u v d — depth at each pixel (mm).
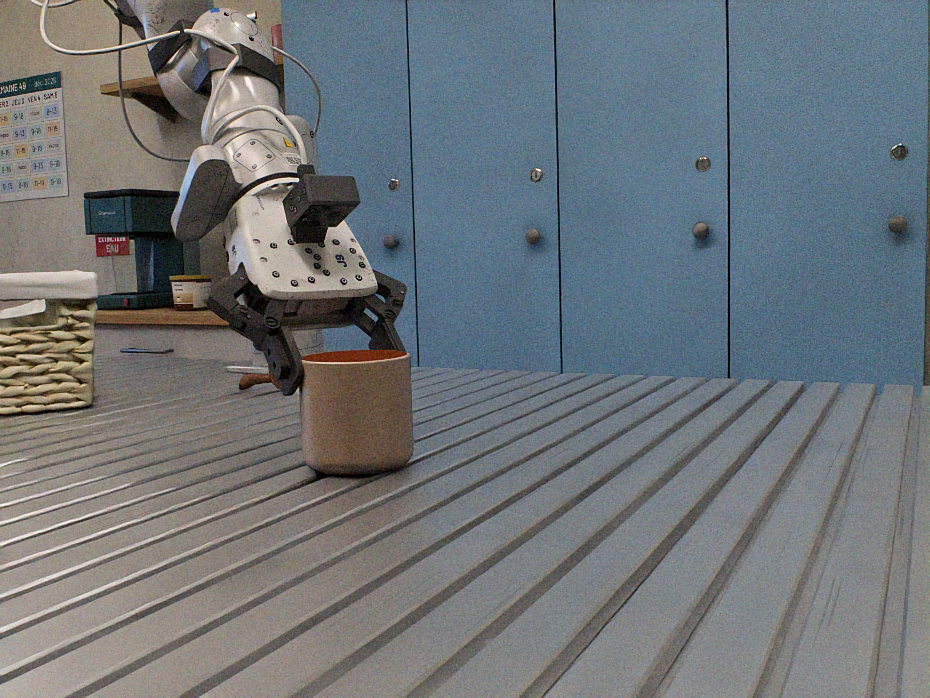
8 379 903
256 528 515
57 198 2928
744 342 1491
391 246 1745
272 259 660
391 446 620
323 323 711
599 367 1610
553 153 1606
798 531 472
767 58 1426
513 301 1672
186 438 769
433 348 1759
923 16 1319
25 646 354
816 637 343
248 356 2074
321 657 340
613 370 1599
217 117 735
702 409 865
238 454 713
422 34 1697
